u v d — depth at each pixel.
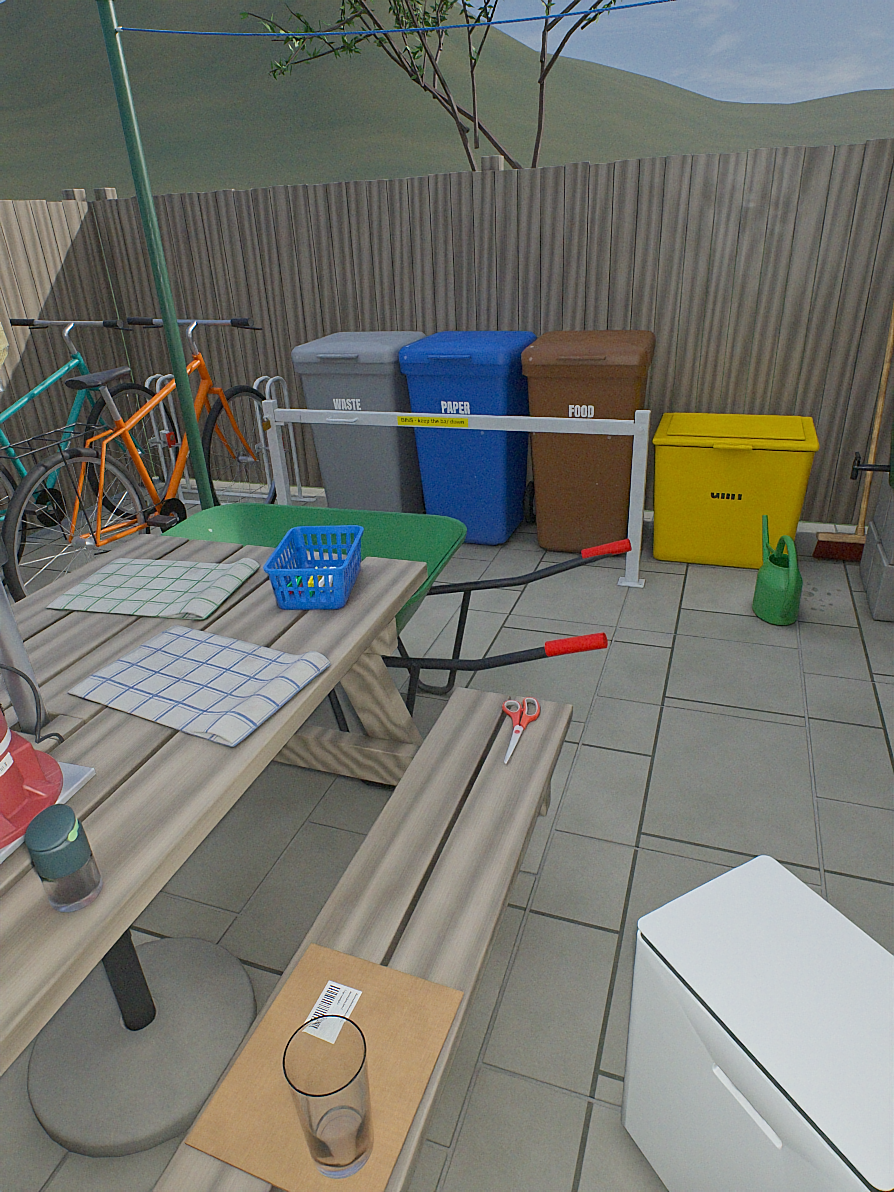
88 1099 1.282
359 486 3.509
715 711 2.251
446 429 3.217
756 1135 0.916
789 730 2.153
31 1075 1.336
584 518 3.212
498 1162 1.214
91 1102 1.278
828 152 2.806
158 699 1.122
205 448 3.354
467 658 2.590
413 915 1.113
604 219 3.152
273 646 1.256
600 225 3.166
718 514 3.032
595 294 3.290
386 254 3.519
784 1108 0.855
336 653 1.226
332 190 3.474
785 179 2.885
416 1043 0.936
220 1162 0.833
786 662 2.467
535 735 1.478
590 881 1.710
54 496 3.396
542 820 1.886
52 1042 1.380
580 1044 1.378
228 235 3.739
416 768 1.409
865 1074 0.854
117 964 1.295
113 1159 1.247
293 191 3.536
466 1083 1.326
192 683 1.157
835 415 3.182
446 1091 1.316
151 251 2.473
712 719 2.216
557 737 1.469
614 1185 1.177
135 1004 1.346
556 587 3.040
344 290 3.663
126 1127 1.248
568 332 3.155
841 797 1.904
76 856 0.763
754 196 2.942
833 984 0.953
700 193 2.997
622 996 1.458
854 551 3.061
